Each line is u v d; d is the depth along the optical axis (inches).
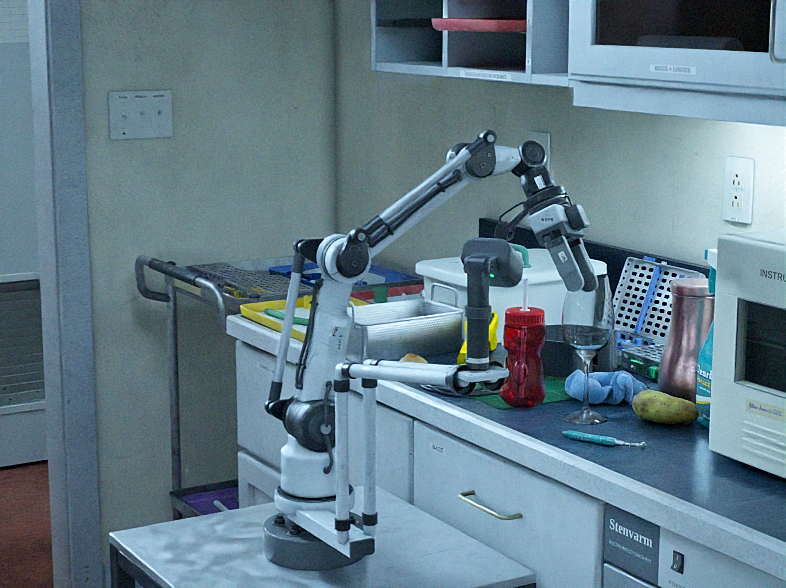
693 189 112.03
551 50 108.52
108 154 145.39
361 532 85.91
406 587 87.09
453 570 89.66
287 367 116.58
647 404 92.07
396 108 146.80
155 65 146.35
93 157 144.67
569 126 123.94
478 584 87.54
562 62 109.19
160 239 149.59
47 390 150.33
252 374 122.06
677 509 78.15
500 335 113.68
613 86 100.18
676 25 106.08
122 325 149.03
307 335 90.26
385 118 148.75
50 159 142.57
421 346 109.27
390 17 126.33
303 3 153.37
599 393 96.13
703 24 107.33
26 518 176.11
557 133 125.41
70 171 143.03
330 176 158.25
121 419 150.62
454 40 117.05
